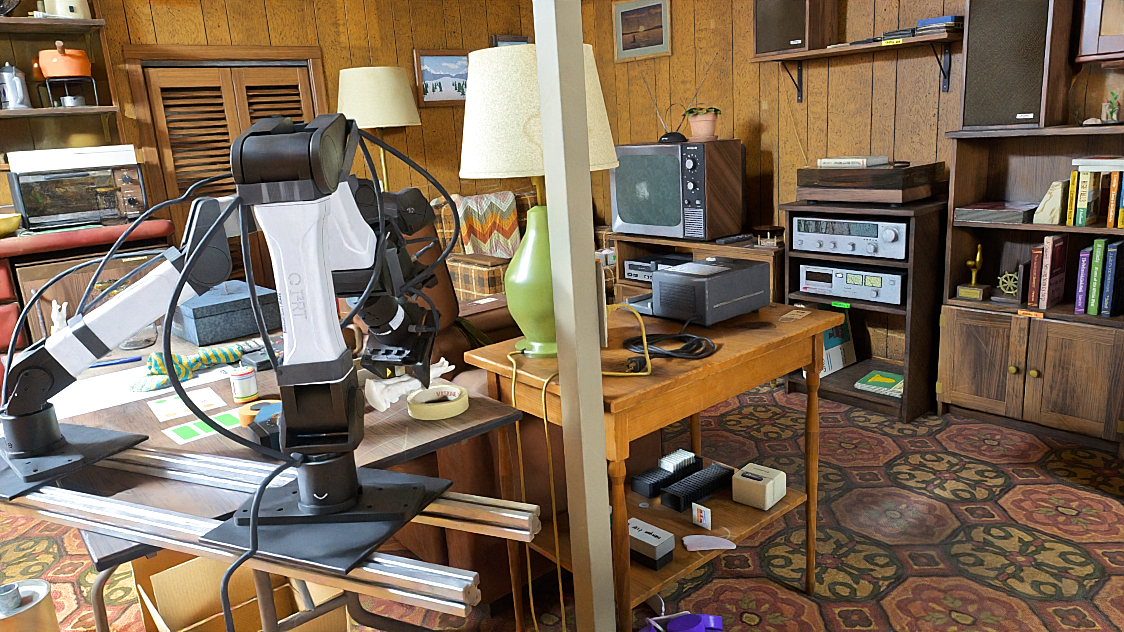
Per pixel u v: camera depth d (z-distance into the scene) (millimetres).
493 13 4234
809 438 1791
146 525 865
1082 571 1918
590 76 1419
